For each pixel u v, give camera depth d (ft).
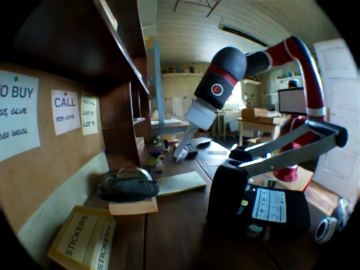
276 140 0.532
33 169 0.230
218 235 0.466
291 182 1.251
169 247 0.420
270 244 0.252
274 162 0.373
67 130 0.640
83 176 0.817
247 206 0.543
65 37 0.196
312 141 0.739
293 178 1.267
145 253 0.367
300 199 0.359
